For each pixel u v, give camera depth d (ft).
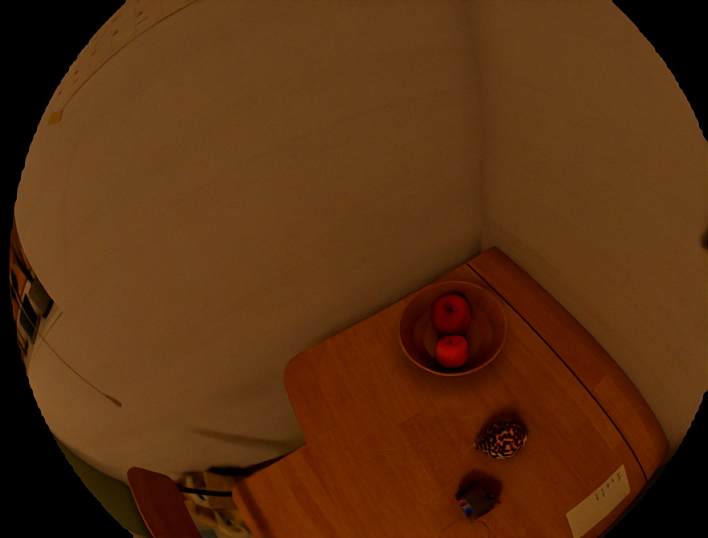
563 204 1.206
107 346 1.163
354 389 1.490
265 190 1.197
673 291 0.650
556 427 1.040
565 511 0.670
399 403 1.381
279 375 2.037
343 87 1.057
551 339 1.386
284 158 1.149
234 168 1.070
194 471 2.675
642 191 0.700
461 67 1.188
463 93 1.295
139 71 0.594
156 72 0.646
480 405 1.264
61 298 0.830
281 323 1.722
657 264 0.729
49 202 0.578
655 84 0.345
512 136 1.308
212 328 1.497
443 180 1.610
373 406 1.399
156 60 0.610
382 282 1.903
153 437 1.865
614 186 0.845
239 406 2.080
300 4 0.733
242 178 1.113
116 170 0.778
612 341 1.142
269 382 2.039
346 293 1.816
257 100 0.941
